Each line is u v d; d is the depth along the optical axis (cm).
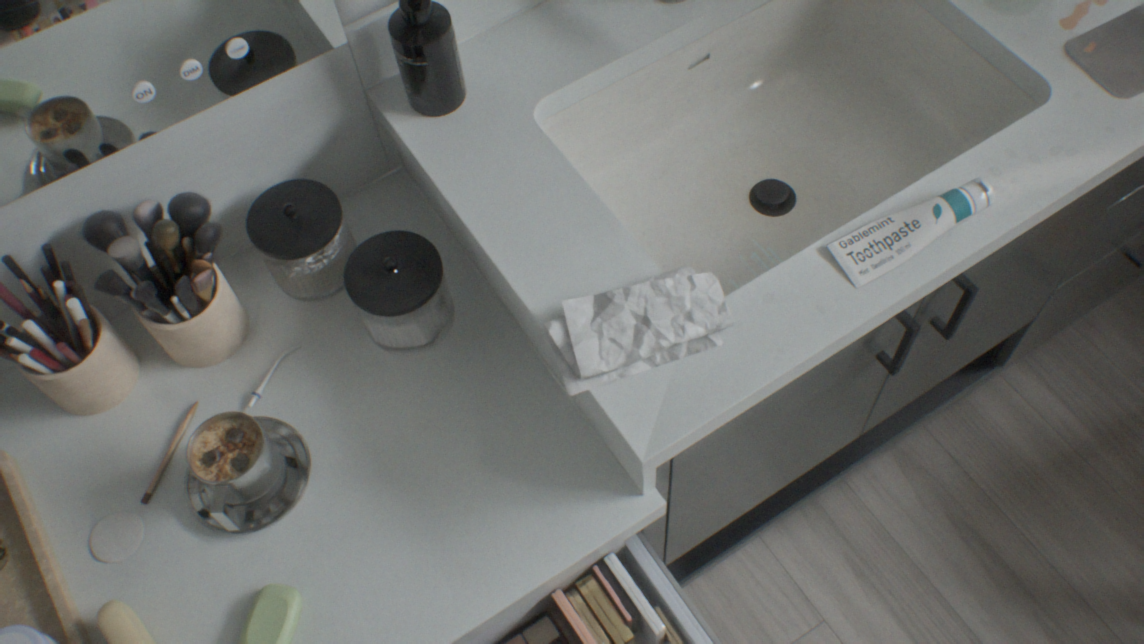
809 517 184.6
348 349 119.0
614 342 98.4
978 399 194.7
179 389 117.3
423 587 104.5
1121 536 180.2
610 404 96.9
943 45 126.5
